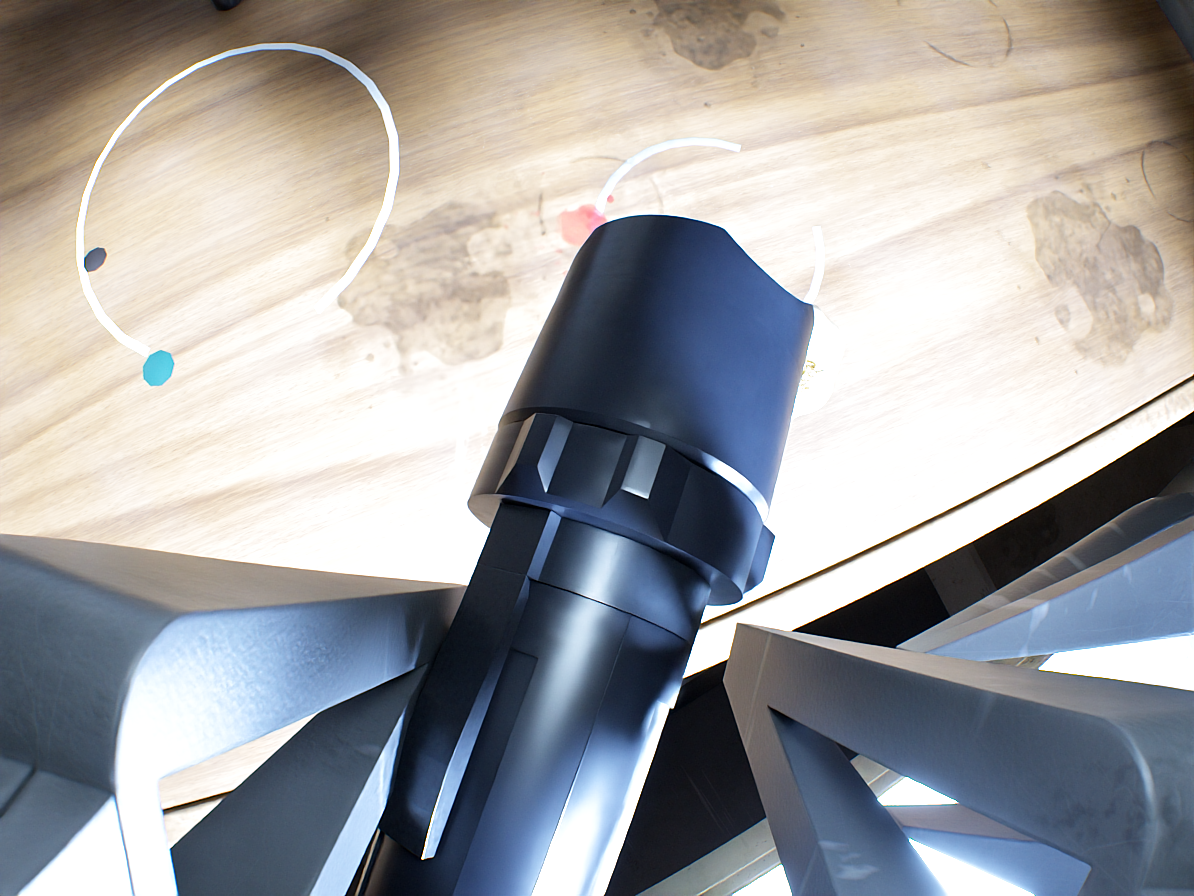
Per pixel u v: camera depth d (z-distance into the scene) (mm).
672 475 86
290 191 304
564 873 76
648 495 83
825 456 306
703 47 332
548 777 78
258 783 65
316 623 52
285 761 69
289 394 291
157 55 310
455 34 323
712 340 93
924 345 318
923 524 307
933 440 311
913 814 90
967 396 316
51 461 277
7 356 281
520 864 75
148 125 304
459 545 289
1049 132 346
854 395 311
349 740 74
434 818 75
